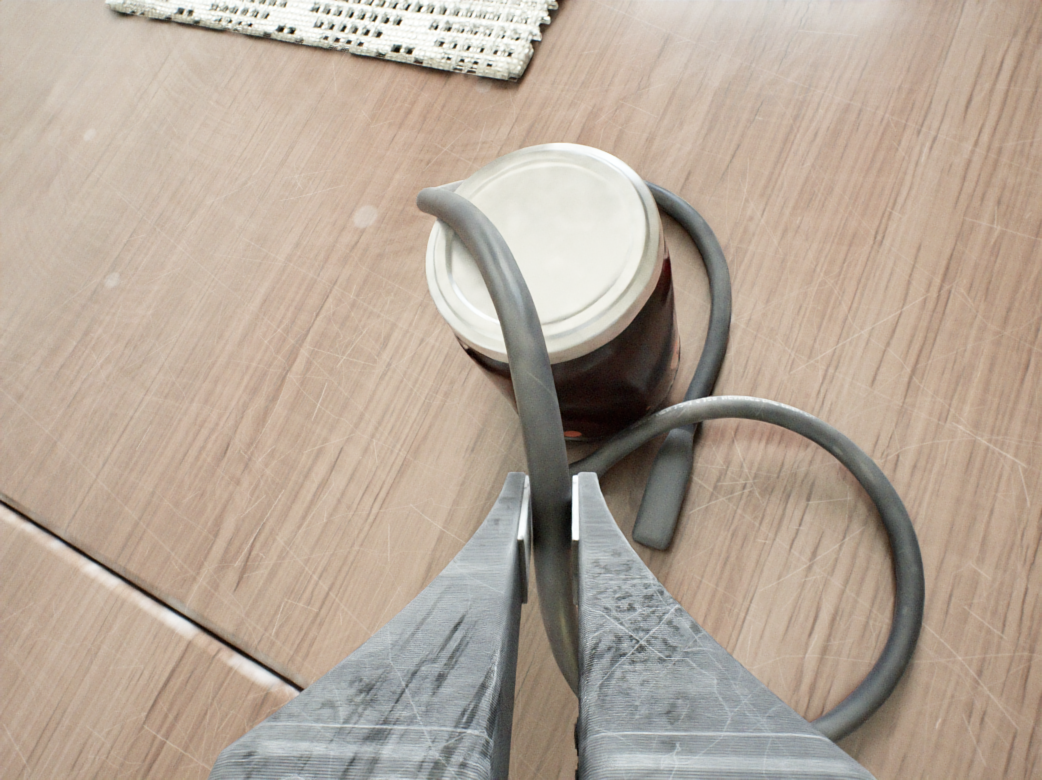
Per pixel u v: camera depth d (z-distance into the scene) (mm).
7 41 472
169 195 380
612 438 254
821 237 277
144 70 422
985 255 259
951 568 228
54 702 294
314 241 342
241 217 360
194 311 347
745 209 290
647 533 242
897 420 247
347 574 280
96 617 302
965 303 255
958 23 294
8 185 418
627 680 93
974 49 288
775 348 267
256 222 357
